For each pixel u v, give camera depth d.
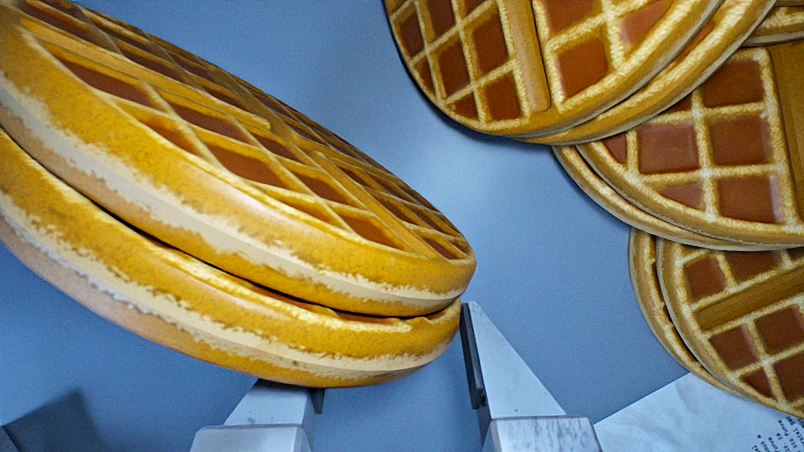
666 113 0.179
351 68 0.249
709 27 0.125
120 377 0.279
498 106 0.178
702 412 0.253
